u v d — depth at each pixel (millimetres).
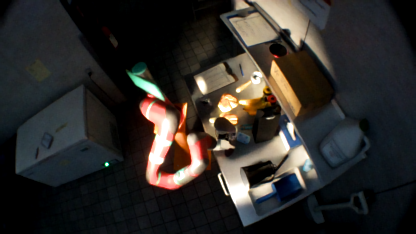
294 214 1932
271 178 1230
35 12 1107
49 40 1421
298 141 1307
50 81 1816
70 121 1800
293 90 828
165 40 3226
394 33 366
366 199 726
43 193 2464
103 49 2083
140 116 2704
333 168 770
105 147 2045
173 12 3541
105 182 2404
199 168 1034
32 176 1901
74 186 2441
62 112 1872
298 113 868
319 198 1388
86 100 1968
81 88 1950
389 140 551
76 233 2160
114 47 2119
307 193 1225
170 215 2142
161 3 3763
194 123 2542
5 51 1186
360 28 517
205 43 3055
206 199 2162
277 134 1428
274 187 1205
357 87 674
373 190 703
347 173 930
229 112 1554
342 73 743
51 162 1820
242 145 1438
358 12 484
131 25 3599
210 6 3116
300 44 982
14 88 1586
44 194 2455
